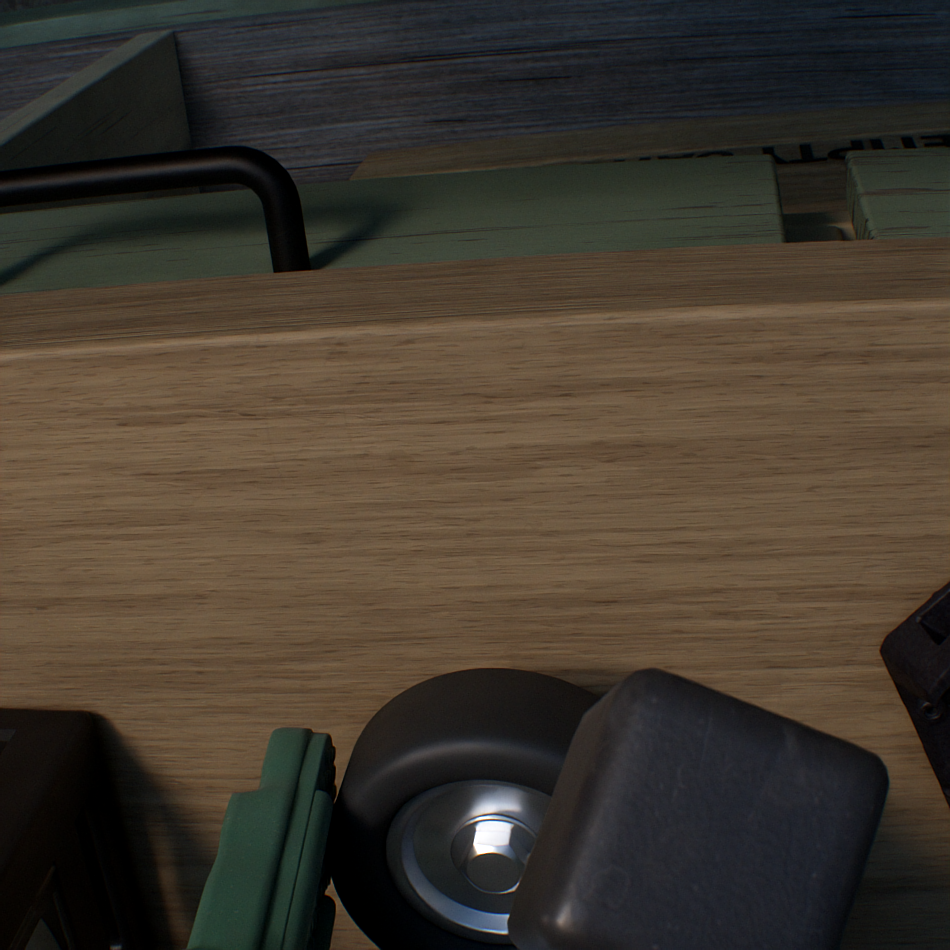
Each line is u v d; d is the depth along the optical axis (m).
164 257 0.447
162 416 0.289
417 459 0.286
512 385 0.277
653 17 0.946
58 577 0.309
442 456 0.285
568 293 0.279
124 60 0.907
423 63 0.979
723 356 0.269
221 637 0.310
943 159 0.455
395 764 0.263
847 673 0.295
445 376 0.278
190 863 0.339
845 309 0.263
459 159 0.958
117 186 0.406
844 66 0.944
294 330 0.279
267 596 0.304
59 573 0.308
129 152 0.911
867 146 0.869
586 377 0.274
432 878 0.284
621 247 0.409
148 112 0.942
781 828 0.121
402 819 0.274
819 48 0.941
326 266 0.422
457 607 0.300
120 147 0.897
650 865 0.119
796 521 0.282
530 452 0.283
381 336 0.276
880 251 0.283
